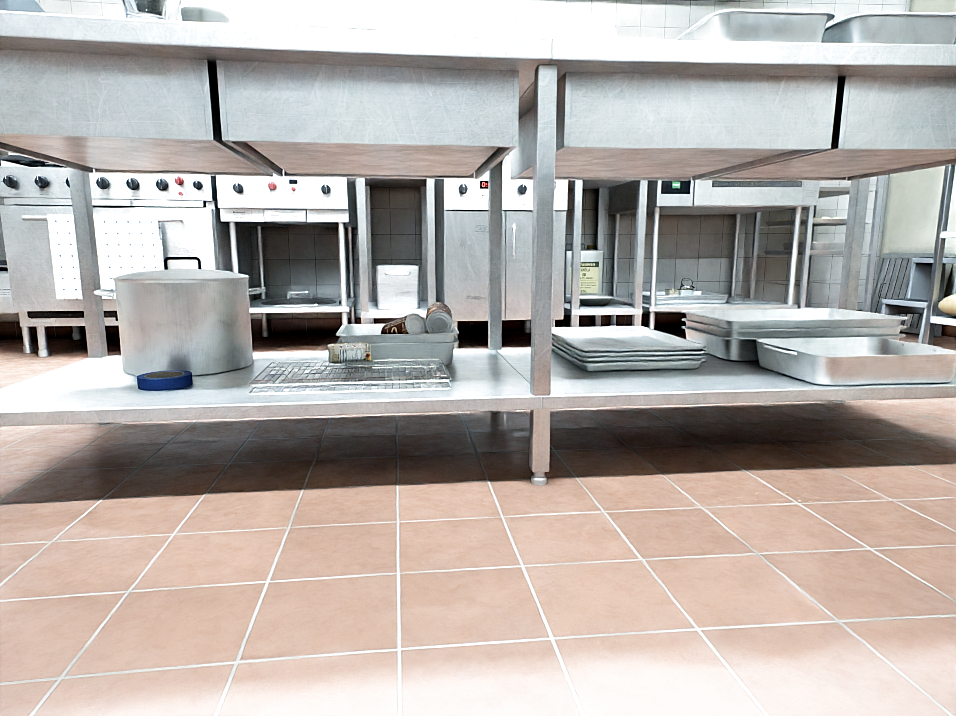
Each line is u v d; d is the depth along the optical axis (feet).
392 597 3.181
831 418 6.535
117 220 9.738
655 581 3.333
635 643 2.814
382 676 2.600
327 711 2.410
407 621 2.977
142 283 5.133
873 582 3.344
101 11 11.769
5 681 2.611
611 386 4.871
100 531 3.958
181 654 2.756
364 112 4.276
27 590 3.292
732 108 4.549
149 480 4.819
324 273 12.940
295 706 2.438
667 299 11.878
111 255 9.823
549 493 4.524
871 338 5.809
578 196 10.819
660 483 4.719
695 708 2.426
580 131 4.455
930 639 2.871
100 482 4.787
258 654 2.748
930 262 11.790
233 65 4.142
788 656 2.736
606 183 12.225
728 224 13.727
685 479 4.802
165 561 3.569
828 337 5.935
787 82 4.564
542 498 4.433
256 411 4.351
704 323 6.361
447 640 2.833
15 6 4.031
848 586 3.302
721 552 3.653
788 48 4.264
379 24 12.314
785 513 4.194
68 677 2.625
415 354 5.679
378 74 4.248
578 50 4.114
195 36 3.855
